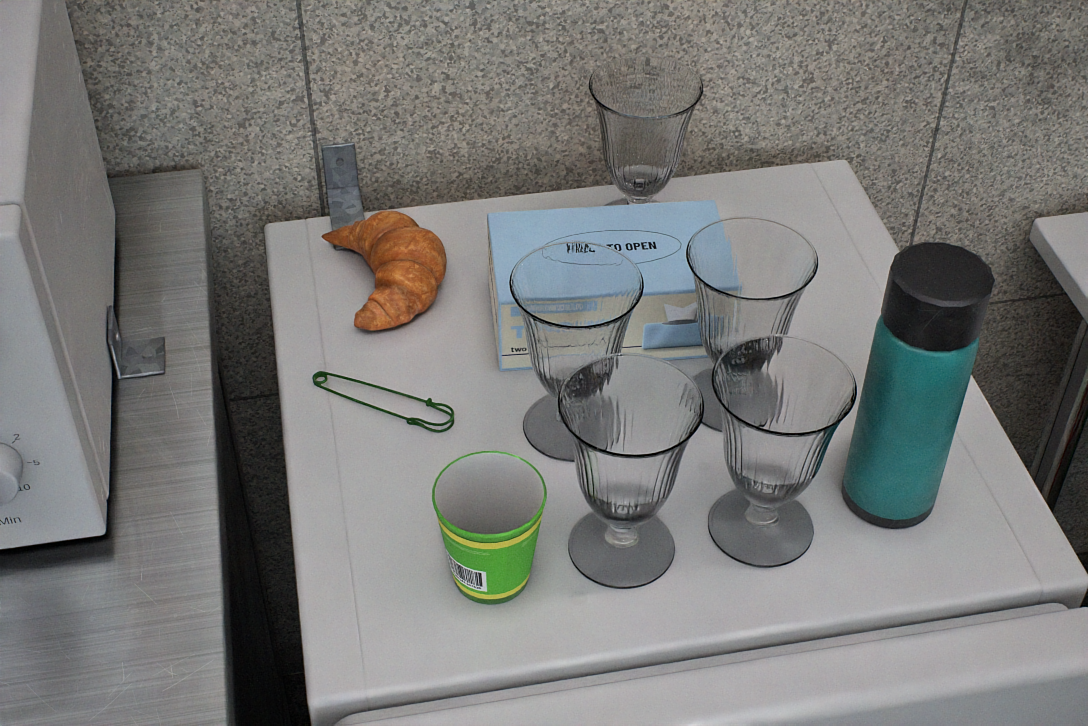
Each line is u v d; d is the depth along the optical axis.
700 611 1.027
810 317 1.250
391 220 1.263
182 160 1.321
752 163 1.448
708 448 1.139
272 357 1.498
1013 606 1.053
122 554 0.995
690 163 1.433
